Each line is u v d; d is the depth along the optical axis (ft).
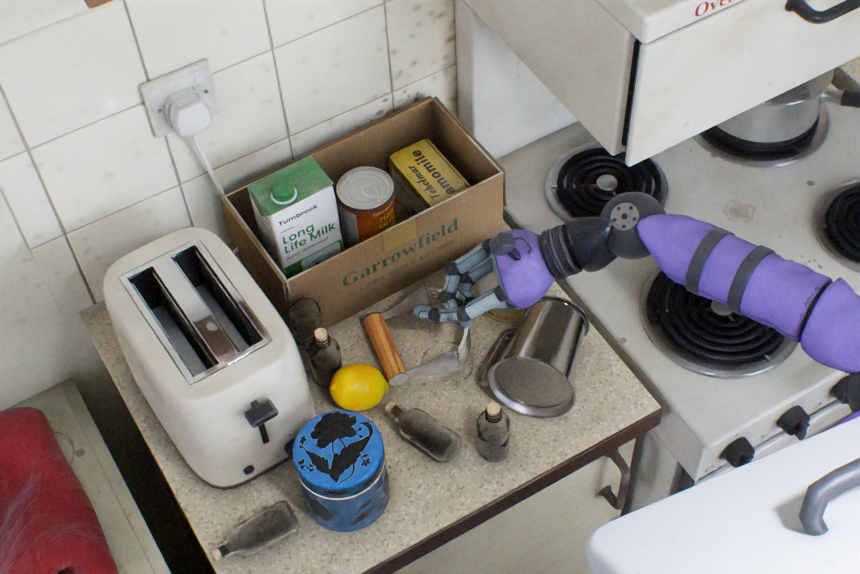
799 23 4.456
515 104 5.724
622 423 5.020
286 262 5.168
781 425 5.236
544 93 5.780
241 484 4.878
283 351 4.541
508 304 4.718
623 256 4.528
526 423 5.035
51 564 4.928
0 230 4.890
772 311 4.178
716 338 5.237
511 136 5.885
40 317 5.363
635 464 5.785
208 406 4.445
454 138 5.531
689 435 5.107
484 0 4.972
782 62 4.586
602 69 4.371
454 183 5.463
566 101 4.731
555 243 4.554
